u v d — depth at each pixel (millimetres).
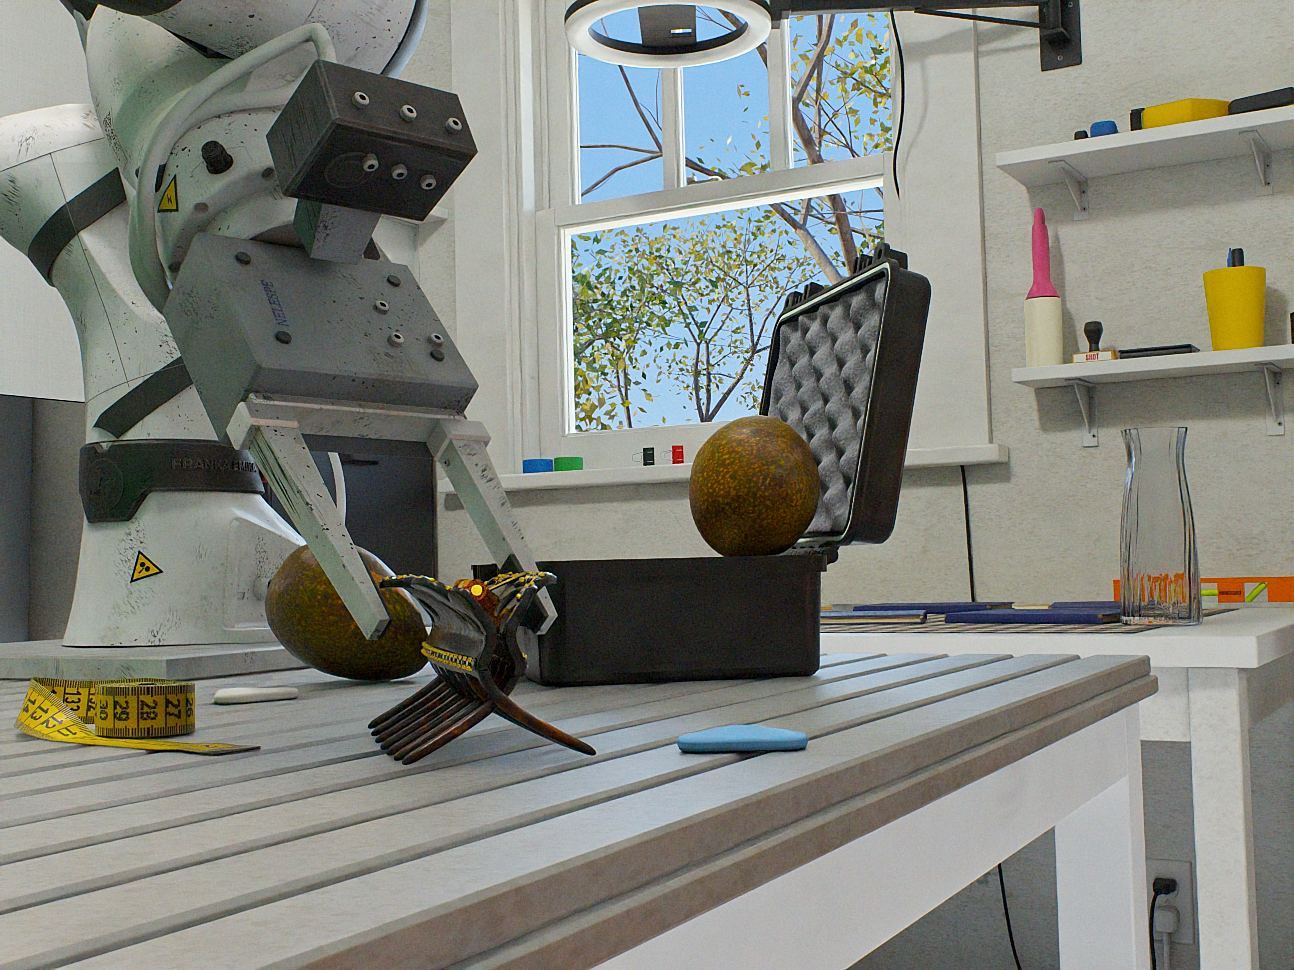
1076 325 2211
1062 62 2229
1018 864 2228
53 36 2619
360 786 456
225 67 615
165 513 1037
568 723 604
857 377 874
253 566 1073
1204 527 2112
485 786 442
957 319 2282
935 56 2313
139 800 434
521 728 590
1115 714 851
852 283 891
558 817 378
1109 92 2198
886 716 623
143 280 649
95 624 1028
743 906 411
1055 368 2114
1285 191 2073
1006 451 2244
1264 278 2021
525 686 797
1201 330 2123
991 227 2280
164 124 617
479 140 2746
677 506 2536
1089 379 2137
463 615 497
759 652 806
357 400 599
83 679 917
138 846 353
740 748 497
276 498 2409
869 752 490
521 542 589
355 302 626
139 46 688
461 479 609
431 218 2788
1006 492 2255
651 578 793
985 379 2258
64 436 3314
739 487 813
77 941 262
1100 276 2196
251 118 654
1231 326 2014
